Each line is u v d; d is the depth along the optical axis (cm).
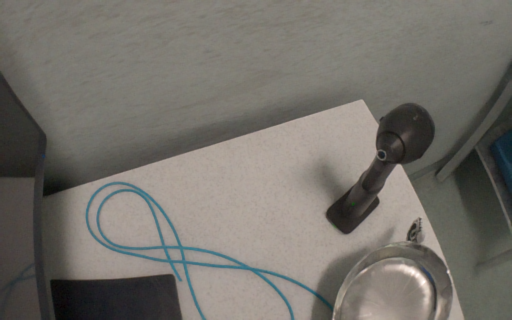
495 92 84.7
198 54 35.7
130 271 37.0
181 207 41.5
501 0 43.4
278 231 39.7
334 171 43.7
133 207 41.5
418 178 127.6
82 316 32.1
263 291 35.9
